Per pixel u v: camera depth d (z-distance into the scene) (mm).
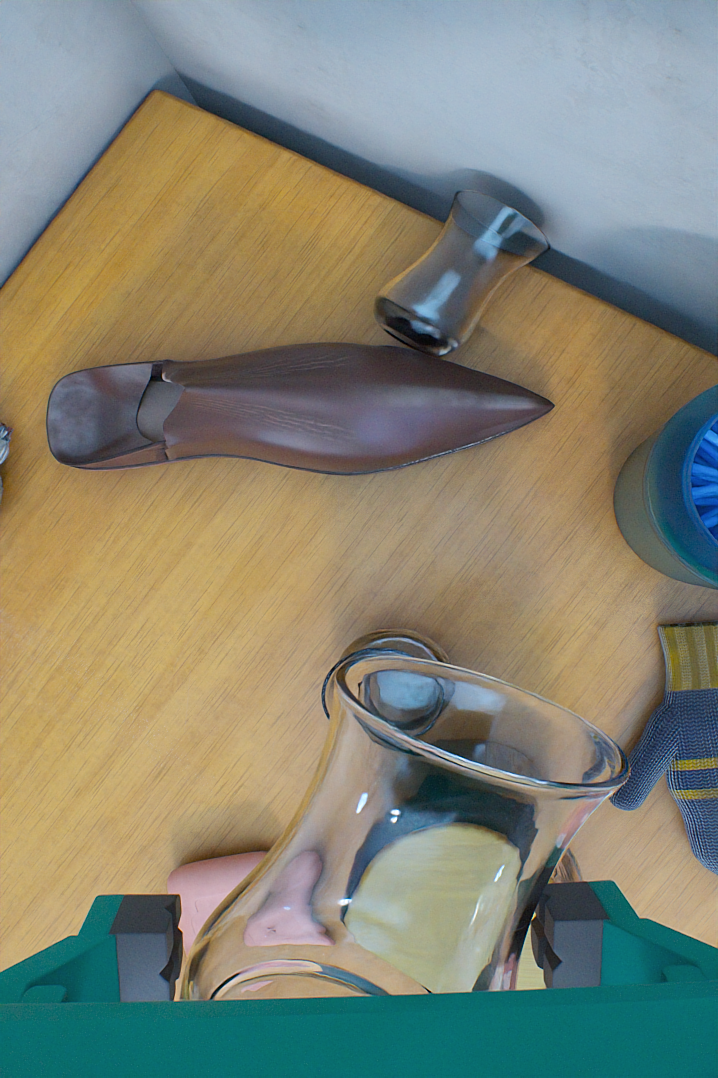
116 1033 117
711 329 533
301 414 464
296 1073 109
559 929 159
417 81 420
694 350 509
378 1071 109
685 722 478
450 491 521
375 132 508
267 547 533
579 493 512
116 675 540
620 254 496
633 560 506
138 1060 111
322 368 472
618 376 513
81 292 556
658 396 509
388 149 523
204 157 551
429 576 520
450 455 522
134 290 552
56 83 495
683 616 501
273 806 524
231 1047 114
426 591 520
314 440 476
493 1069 109
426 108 444
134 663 539
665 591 503
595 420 513
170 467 543
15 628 550
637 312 572
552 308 519
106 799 536
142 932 157
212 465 540
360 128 513
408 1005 123
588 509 511
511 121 411
